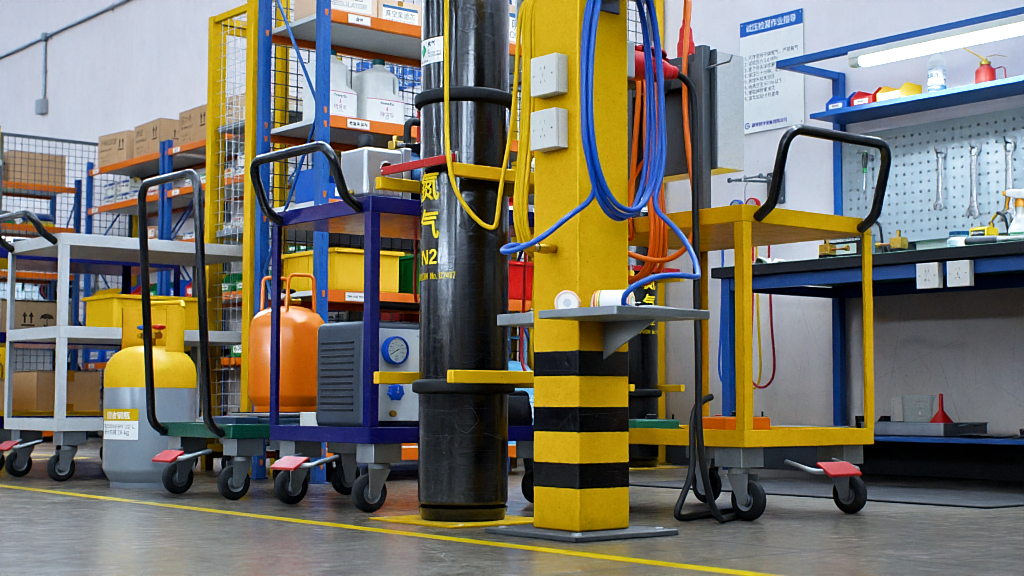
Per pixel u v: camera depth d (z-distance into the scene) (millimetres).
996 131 5817
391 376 3769
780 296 6603
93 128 12189
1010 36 5358
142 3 11612
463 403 3623
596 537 3177
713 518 3802
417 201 4074
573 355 3285
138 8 11662
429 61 3723
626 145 3400
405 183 3828
